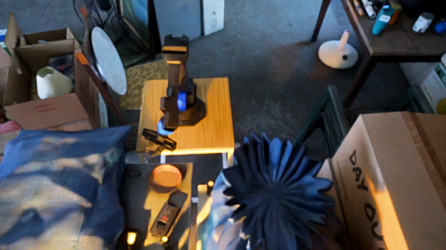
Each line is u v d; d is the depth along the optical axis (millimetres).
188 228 1207
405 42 1855
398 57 1919
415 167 761
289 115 2501
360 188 872
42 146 1142
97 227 985
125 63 2790
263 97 2617
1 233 941
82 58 1537
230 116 1507
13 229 957
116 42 3012
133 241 1128
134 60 2815
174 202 1272
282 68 2837
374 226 793
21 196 1023
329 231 814
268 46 3026
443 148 802
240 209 723
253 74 2784
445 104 1801
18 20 3241
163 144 1180
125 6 2982
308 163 802
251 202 766
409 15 2009
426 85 1958
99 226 991
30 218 995
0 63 2078
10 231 950
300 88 2686
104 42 1929
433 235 664
